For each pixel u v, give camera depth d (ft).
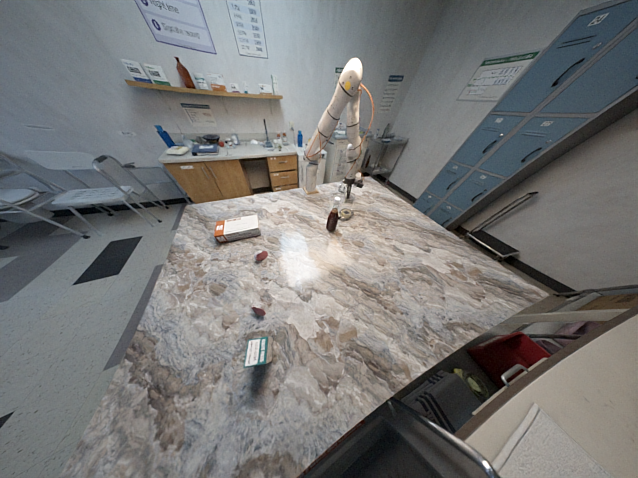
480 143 5.114
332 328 1.749
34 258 5.456
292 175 7.093
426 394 2.662
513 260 6.022
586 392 1.620
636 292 4.563
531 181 5.276
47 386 3.482
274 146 6.575
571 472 1.315
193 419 1.290
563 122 3.976
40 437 3.099
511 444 1.345
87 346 3.869
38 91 4.709
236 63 5.254
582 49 3.753
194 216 3.020
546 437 1.397
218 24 4.692
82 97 4.897
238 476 1.141
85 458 1.214
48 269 5.196
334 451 1.681
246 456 1.186
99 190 5.949
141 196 6.278
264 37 5.101
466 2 5.934
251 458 1.181
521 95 4.360
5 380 3.583
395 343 1.684
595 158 4.480
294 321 1.781
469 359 3.273
